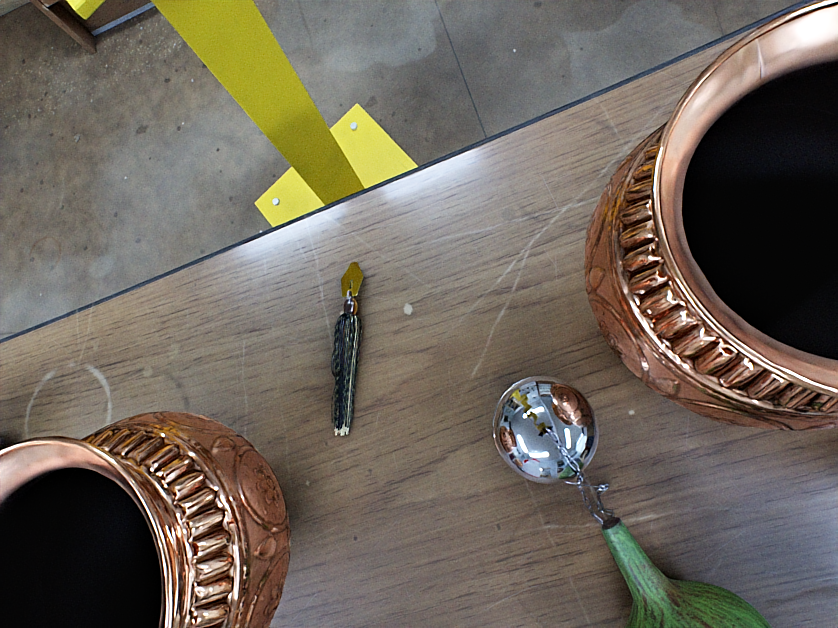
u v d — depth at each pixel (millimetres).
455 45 1139
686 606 184
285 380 289
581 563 235
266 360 294
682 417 236
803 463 222
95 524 243
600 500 235
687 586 194
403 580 253
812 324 204
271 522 196
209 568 167
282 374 290
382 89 1163
